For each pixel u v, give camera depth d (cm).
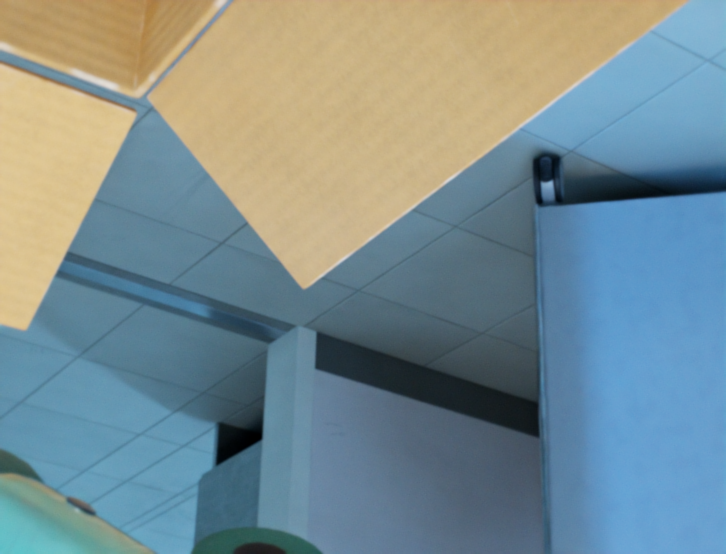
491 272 276.2
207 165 56.8
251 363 313.4
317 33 50.2
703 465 212.5
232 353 309.3
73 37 56.3
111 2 58.0
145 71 56.4
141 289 284.7
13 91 55.2
